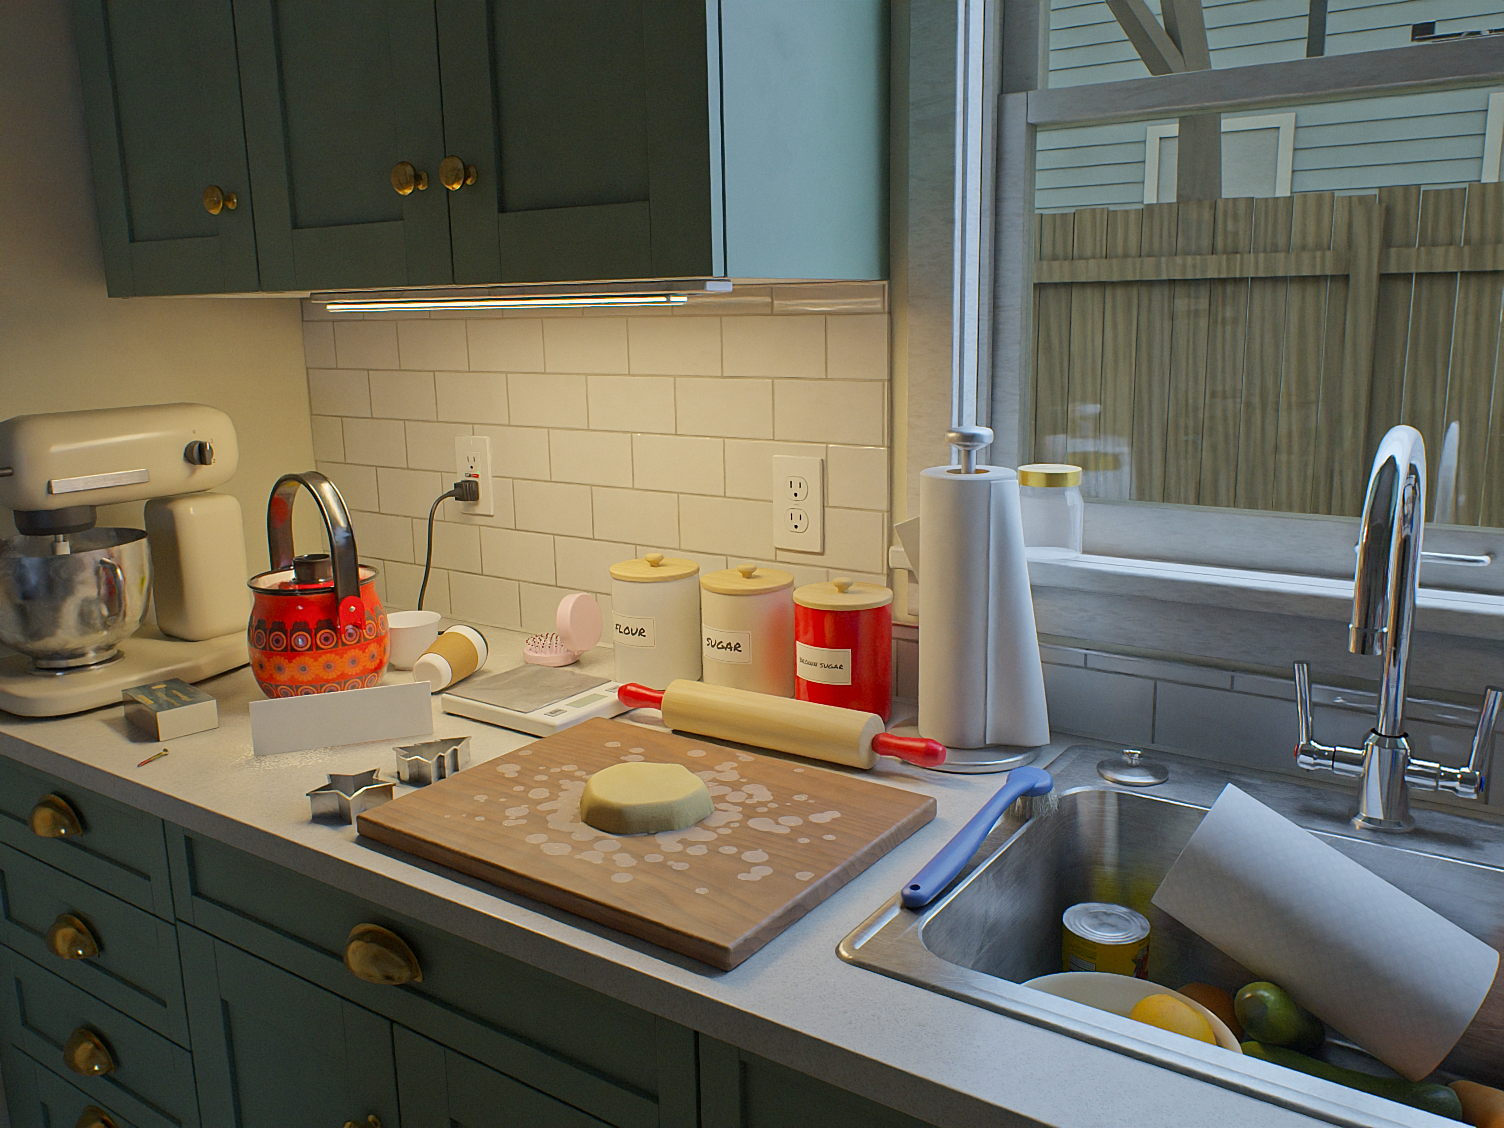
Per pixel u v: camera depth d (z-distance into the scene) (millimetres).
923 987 833
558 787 1143
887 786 1131
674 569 1491
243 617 1659
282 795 1188
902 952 875
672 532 1585
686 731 1336
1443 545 1135
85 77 1594
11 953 1578
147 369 1746
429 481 1837
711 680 1432
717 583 1412
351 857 1050
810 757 1254
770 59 1123
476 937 960
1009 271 1326
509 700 1385
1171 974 1154
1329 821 1080
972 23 1256
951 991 823
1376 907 956
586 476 1654
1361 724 1149
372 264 1341
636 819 1040
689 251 1096
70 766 1305
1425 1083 955
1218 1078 726
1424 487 999
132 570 1483
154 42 1508
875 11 1268
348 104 1328
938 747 1180
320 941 1172
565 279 1186
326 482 1425
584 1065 981
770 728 1256
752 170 1117
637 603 1468
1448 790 1038
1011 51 1316
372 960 1074
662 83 1080
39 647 1444
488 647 1697
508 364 1700
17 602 1413
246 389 1877
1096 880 1178
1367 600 869
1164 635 1237
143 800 1227
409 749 1244
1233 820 1003
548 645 1626
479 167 1224
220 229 1486
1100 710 1294
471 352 1737
